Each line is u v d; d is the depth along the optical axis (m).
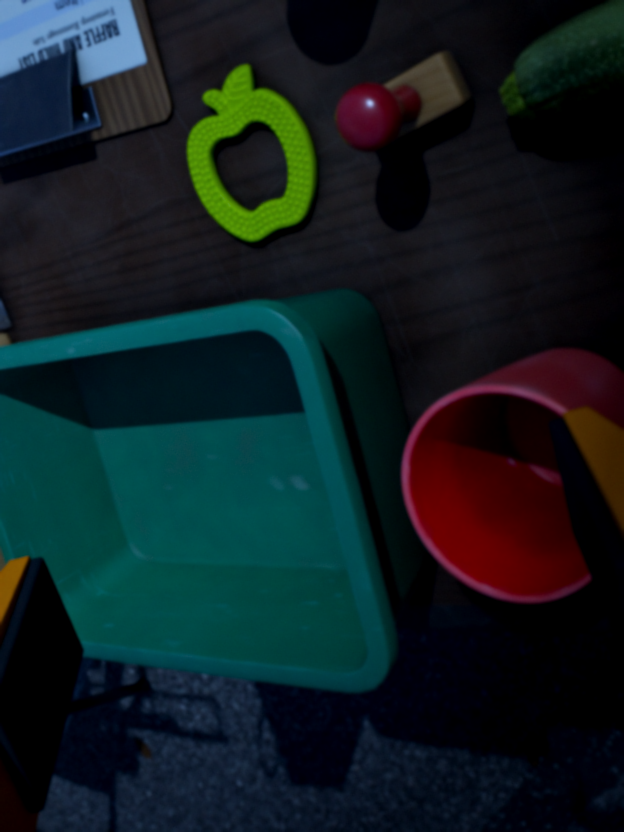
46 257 0.803
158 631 0.708
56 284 0.804
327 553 0.689
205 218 0.686
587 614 0.570
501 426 0.565
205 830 2.066
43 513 0.784
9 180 0.806
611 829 1.403
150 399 0.763
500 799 1.532
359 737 1.704
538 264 0.536
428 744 1.604
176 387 0.742
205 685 1.937
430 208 0.571
